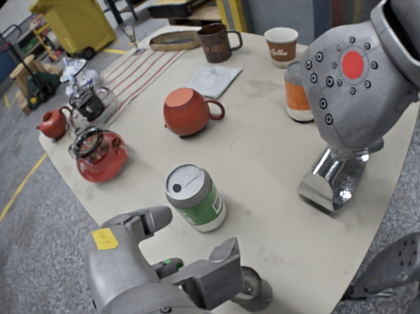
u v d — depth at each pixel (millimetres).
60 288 1206
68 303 1149
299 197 409
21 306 1180
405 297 846
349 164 412
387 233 1015
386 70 108
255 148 476
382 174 394
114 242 135
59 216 1483
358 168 405
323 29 1322
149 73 707
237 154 477
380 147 217
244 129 505
